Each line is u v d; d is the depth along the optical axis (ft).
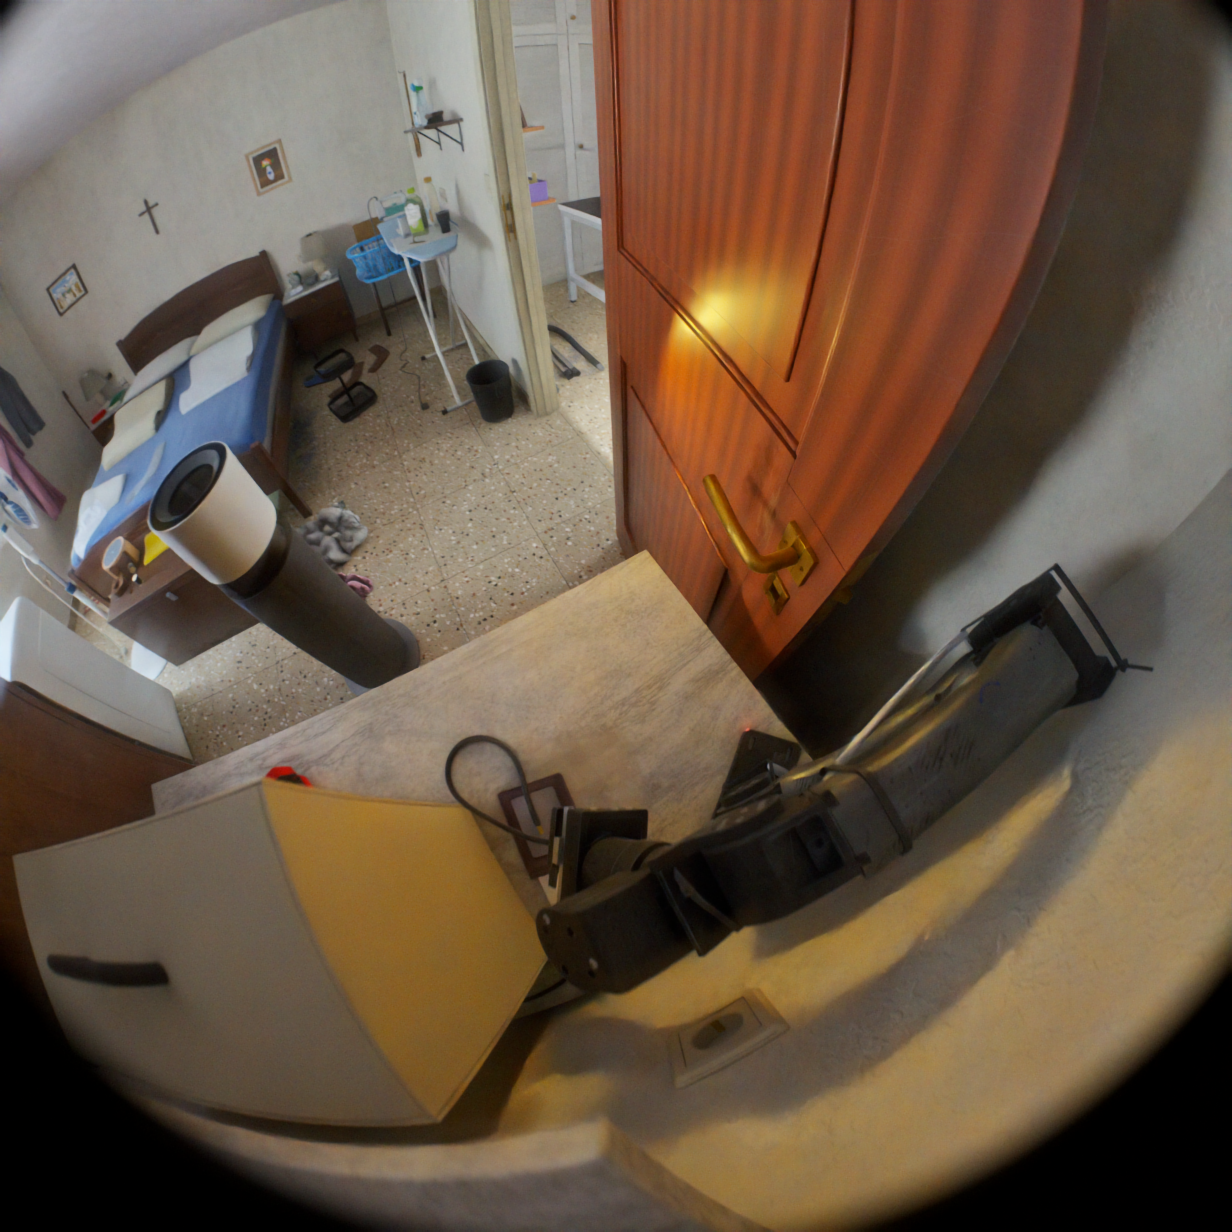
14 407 2.922
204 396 5.216
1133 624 0.599
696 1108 0.220
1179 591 0.447
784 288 1.090
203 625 4.002
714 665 1.692
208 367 5.733
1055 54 0.165
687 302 1.786
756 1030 0.393
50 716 0.756
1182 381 0.476
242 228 6.328
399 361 8.352
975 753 0.503
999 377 1.095
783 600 1.507
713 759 1.446
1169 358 0.498
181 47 2.172
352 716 1.537
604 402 7.102
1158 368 0.544
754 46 0.733
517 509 5.751
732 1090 0.245
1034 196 0.342
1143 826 0.183
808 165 0.802
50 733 0.703
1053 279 0.769
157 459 4.342
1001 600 1.360
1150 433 0.628
